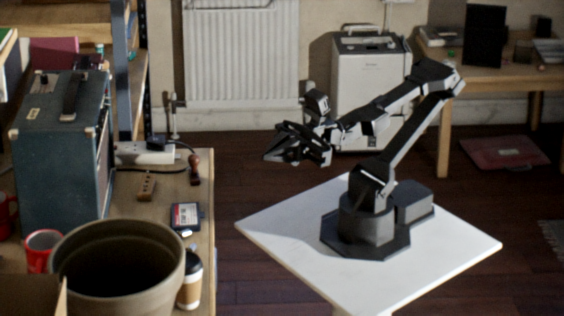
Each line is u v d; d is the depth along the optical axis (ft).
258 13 13.220
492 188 12.526
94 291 5.635
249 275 10.790
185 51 13.404
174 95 13.702
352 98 13.067
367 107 6.286
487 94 14.149
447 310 10.167
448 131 12.538
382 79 12.972
